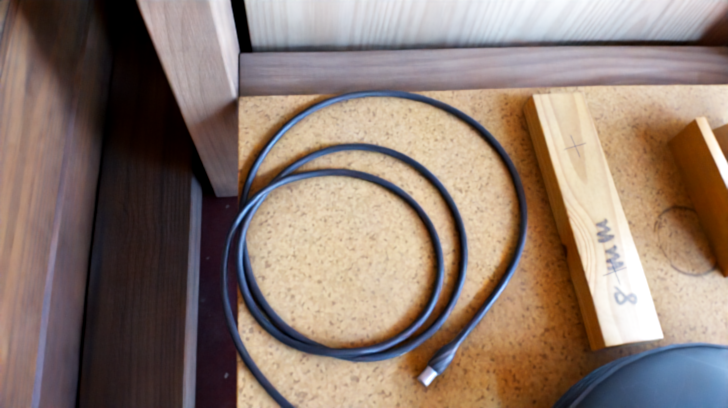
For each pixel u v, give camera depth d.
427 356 0.362
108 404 0.470
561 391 0.360
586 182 0.403
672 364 0.315
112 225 0.537
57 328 0.444
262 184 0.404
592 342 0.370
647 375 0.311
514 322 0.377
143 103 0.597
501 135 0.439
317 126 0.428
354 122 0.433
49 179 0.445
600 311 0.363
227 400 0.525
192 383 0.512
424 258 0.390
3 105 0.375
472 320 0.368
